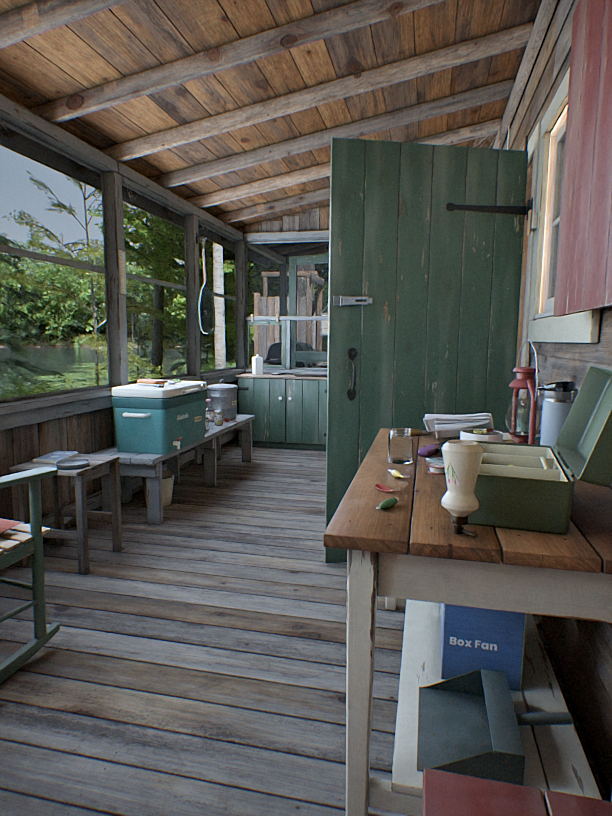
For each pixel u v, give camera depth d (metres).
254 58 2.482
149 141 3.249
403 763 1.143
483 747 1.189
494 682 1.299
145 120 3.064
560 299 1.496
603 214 1.126
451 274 2.537
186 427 3.392
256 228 5.579
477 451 0.965
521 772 1.076
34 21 2.030
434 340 2.564
